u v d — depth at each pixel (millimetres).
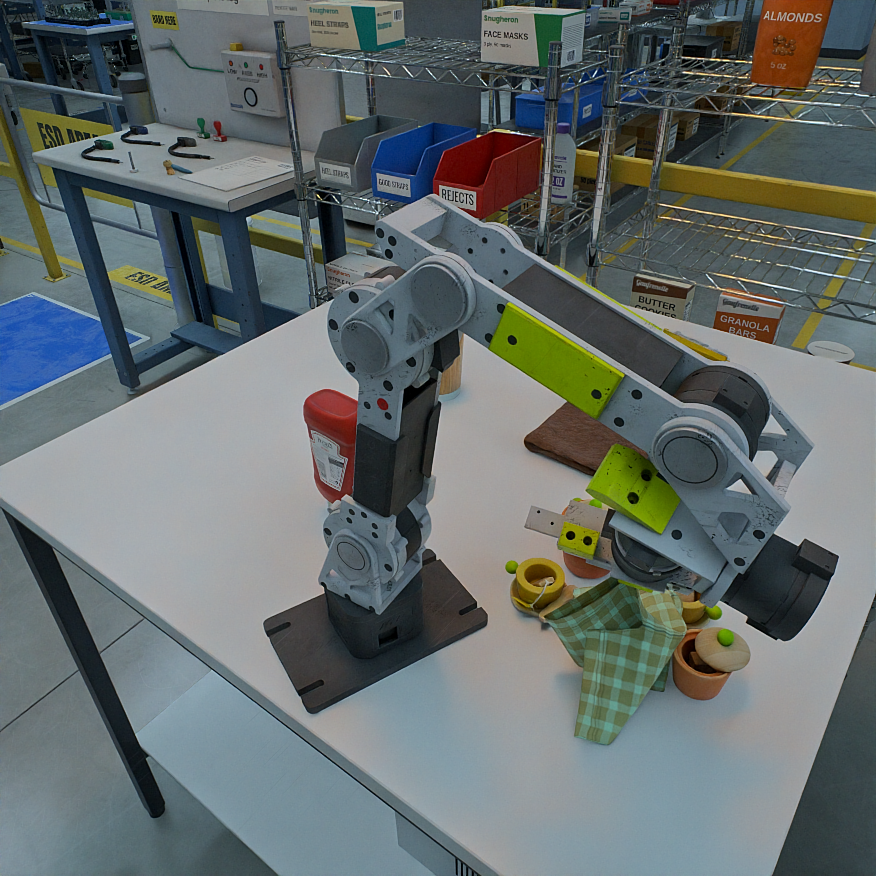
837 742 1635
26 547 1071
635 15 3714
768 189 1683
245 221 2036
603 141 1452
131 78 2702
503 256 506
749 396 422
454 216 511
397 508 645
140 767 1426
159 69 2527
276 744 1403
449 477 1001
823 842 1463
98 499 976
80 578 2077
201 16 2306
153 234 3135
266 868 1439
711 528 448
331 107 2193
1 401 2834
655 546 478
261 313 2197
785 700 713
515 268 505
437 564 854
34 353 3141
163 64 2504
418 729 694
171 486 995
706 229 4222
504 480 994
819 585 457
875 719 1680
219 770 1363
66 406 2807
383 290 496
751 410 435
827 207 1634
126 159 2277
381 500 616
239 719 1448
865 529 905
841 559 864
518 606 802
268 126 2372
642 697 689
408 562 751
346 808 1301
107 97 2858
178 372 3003
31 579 2077
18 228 4418
